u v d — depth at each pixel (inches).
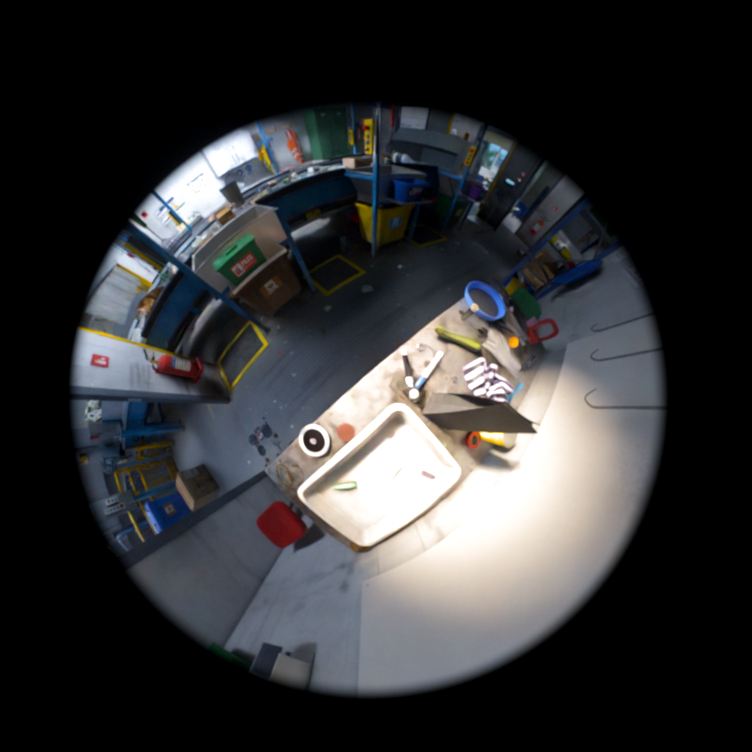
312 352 51.14
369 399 15.68
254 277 27.99
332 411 15.65
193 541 9.30
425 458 15.24
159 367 18.33
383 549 13.39
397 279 52.52
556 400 9.25
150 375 15.99
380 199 24.00
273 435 49.90
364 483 15.15
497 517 7.47
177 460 48.93
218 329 52.27
